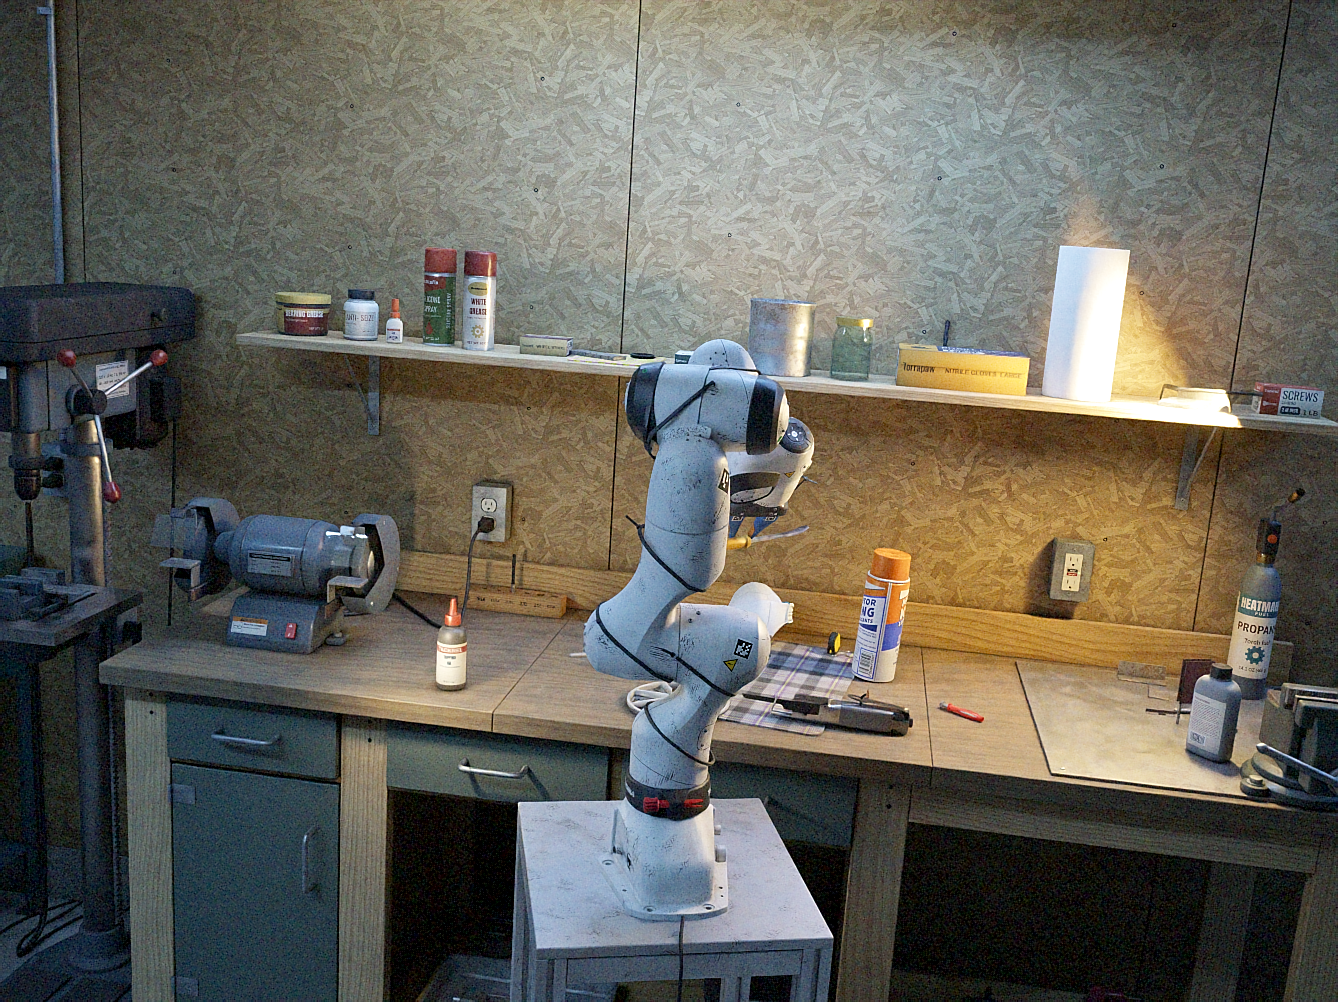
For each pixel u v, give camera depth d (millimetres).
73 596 2559
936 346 2511
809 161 2556
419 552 2828
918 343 2593
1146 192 2469
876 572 2424
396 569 2510
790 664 2516
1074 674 2562
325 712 2278
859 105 2520
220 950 2429
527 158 2643
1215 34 2396
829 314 2609
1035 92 2465
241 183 2749
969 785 2080
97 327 2431
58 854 3157
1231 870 2623
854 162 2543
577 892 1746
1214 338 2502
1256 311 2480
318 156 2711
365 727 2288
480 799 2285
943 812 2150
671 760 1749
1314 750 1915
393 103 2664
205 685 2264
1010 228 2521
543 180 2646
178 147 2755
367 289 2638
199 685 2266
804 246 2590
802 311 2448
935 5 2462
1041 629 2644
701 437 1651
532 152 2639
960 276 2554
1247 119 2416
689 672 1727
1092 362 2371
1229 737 2146
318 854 2354
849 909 2211
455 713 2199
